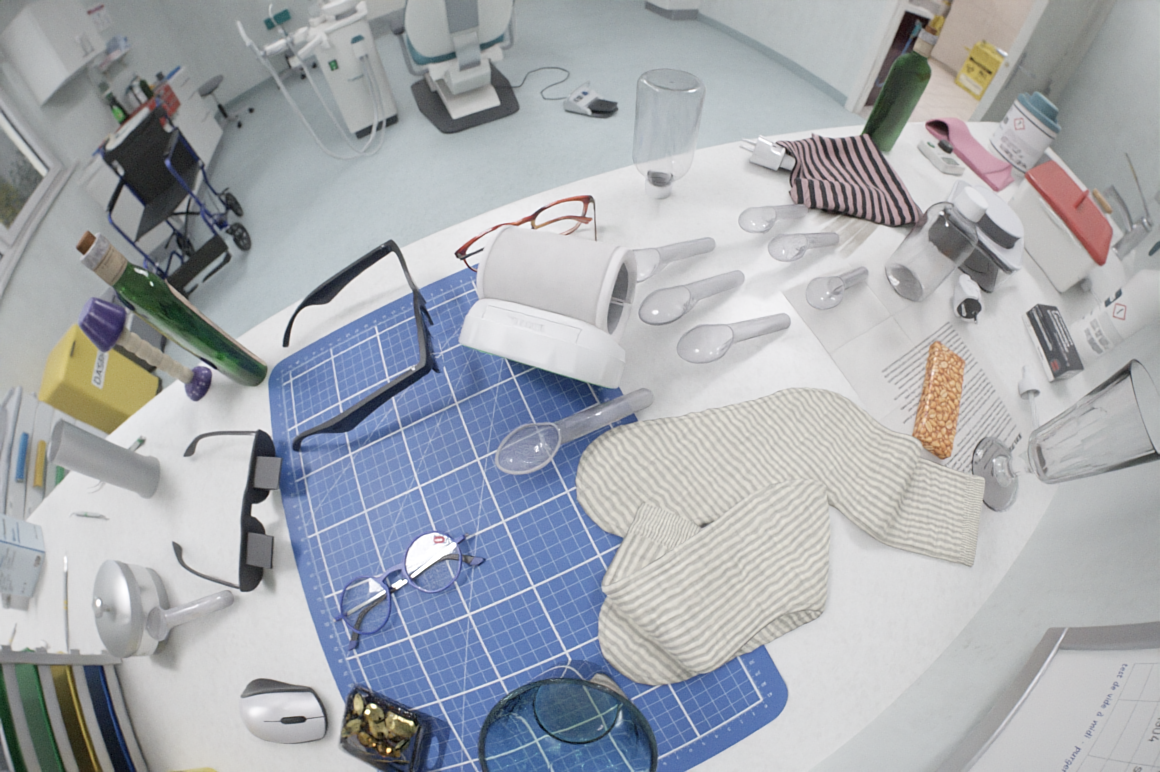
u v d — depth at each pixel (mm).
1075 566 162
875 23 1548
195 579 232
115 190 895
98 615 143
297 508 265
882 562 254
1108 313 274
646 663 225
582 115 1939
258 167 1946
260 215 1707
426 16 1241
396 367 316
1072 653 104
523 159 1762
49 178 618
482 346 239
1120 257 464
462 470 282
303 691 199
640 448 285
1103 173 815
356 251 1535
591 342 232
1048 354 317
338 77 1534
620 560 250
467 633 236
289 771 174
